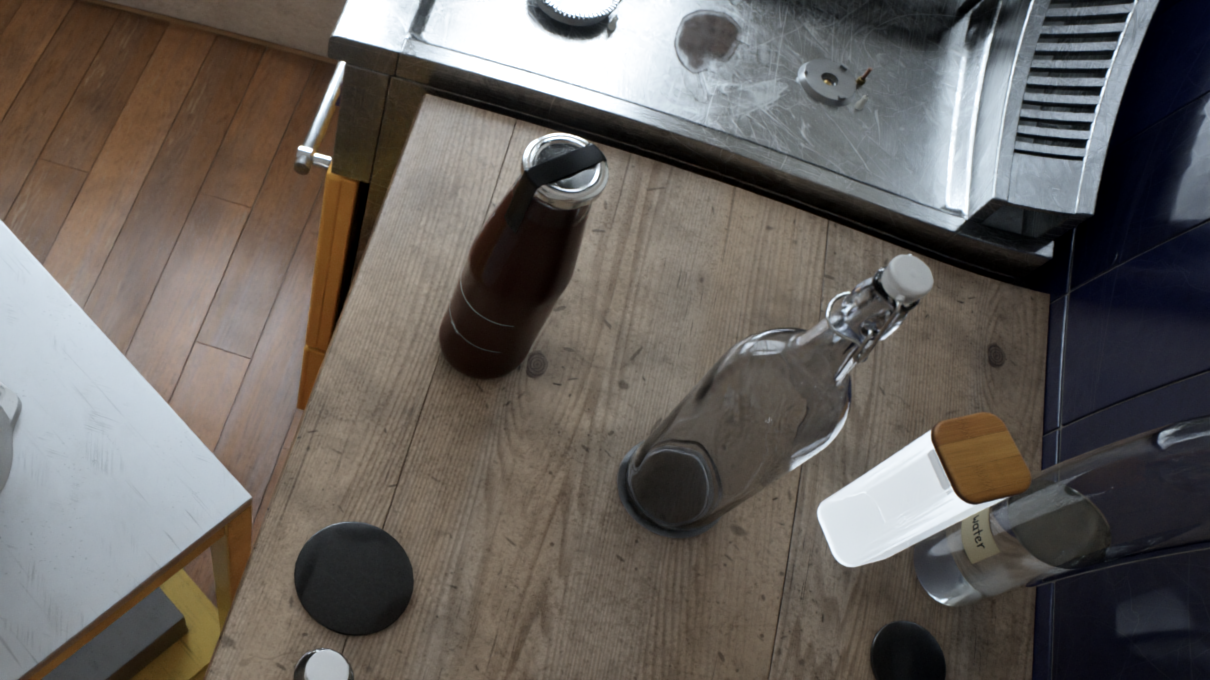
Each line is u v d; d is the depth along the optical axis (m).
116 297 1.819
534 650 0.690
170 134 1.958
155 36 2.055
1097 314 0.750
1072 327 0.768
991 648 0.690
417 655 0.688
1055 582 0.692
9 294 0.836
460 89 0.875
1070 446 0.724
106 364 0.812
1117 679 0.621
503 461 0.743
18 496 0.768
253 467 1.695
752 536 0.722
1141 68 0.846
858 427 0.756
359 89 0.918
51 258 1.849
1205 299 0.683
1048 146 0.797
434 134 0.857
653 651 0.690
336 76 1.158
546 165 0.569
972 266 0.826
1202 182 0.735
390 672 0.684
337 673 0.567
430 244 0.815
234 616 0.697
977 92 0.860
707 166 0.851
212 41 2.050
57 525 0.760
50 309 0.831
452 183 0.838
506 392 0.765
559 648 0.691
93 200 1.898
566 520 0.726
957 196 0.822
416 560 0.714
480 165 0.845
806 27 0.904
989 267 0.820
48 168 1.926
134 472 0.776
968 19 0.907
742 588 0.707
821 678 0.683
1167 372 0.677
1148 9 0.841
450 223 0.822
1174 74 0.814
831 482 0.739
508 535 0.721
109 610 0.736
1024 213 0.828
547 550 0.717
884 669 0.678
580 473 0.740
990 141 0.812
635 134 0.849
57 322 0.826
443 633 0.694
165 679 1.339
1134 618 0.625
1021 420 0.761
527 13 0.897
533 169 0.567
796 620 0.699
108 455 0.782
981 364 0.780
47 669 0.751
